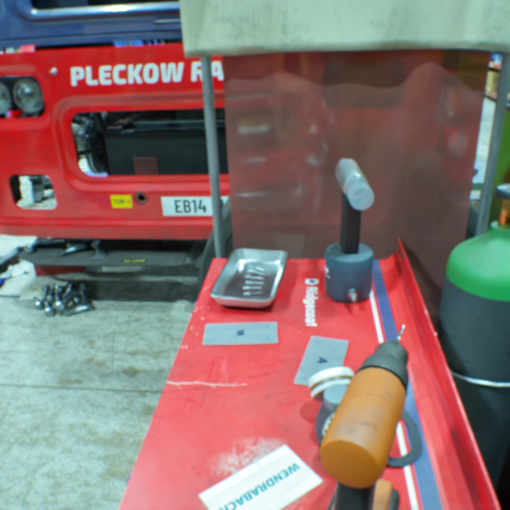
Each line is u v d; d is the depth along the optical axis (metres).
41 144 2.339
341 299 1.120
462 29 1.085
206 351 0.985
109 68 2.146
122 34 2.137
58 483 1.695
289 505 0.669
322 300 1.140
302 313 1.095
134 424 1.938
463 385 1.057
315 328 1.042
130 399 2.067
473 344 1.008
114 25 2.123
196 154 2.421
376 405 0.497
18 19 2.160
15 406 2.047
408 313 1.061
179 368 0.941
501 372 1.015
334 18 1.146
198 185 2.355
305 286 1.200
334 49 1.166
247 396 0.865
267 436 0.781
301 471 0.716
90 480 1.704
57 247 2.667
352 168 1.041
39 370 2.257
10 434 1.906
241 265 1.289
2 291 2.937
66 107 2.262
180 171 2.466
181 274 3.045
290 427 0.797
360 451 0.455
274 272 1.248
